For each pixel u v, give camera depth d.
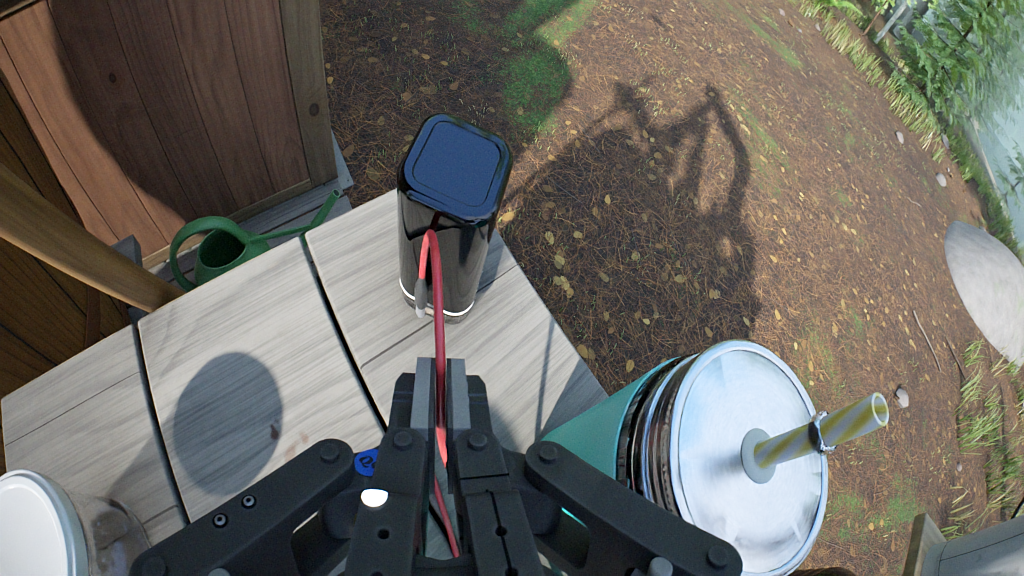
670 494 0.093
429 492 0.096
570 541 0.087
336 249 0.254
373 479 0.072
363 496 0.062
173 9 0.495
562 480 0.085
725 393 0.115
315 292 0.232
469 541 0.064
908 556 0.243
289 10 0.697
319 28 0.781
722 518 0.091
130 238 0.489
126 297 0.139
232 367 0.181
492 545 0.060
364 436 0.197
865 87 3.863
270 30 0.691
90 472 0.095
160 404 0.144
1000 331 2.118
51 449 0.083
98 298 0.306
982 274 2.285
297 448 0.176
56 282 0.212
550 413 0.249
